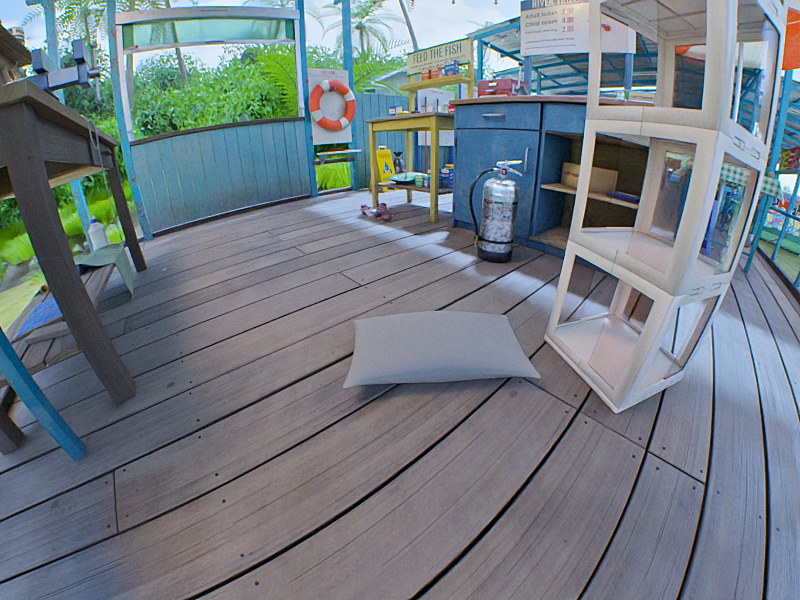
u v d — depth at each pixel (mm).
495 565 370
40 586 206
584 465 507
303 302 1146
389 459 567
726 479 379
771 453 376
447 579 358
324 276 1352
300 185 3175
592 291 1193
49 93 356
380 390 738
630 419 587
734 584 207
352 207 2703
